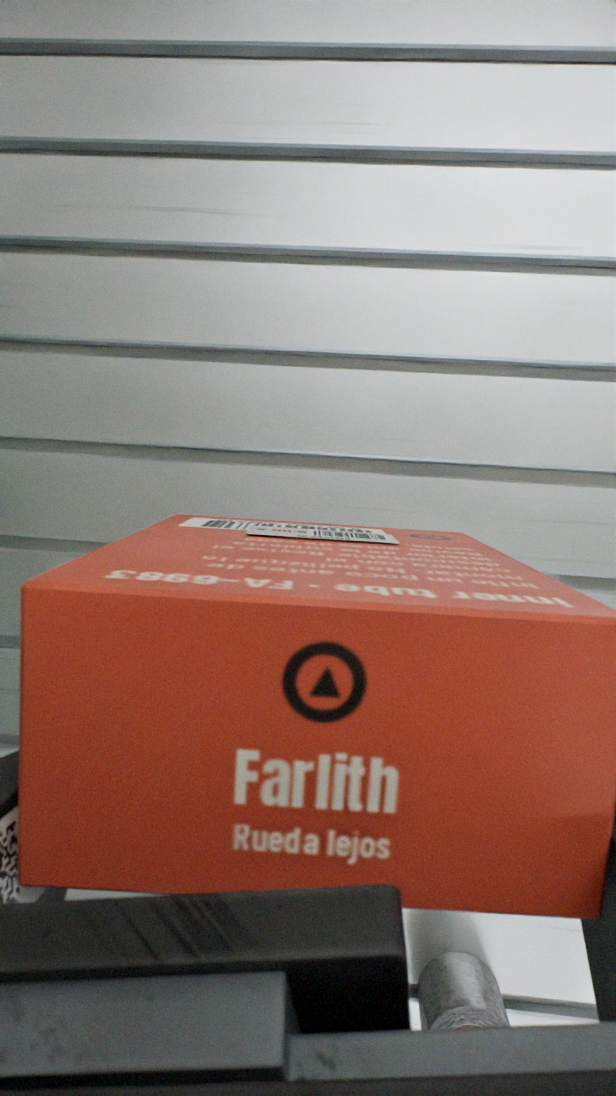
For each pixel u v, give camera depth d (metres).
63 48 0.441
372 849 0.104
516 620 0.099
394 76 0.419
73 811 0.103
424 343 0.415
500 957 0.408
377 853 0.104
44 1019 0.070
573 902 0.105
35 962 0.072
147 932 0.073
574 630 0.100
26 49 0.445
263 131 0.424
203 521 0.195
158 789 0.102
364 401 0.418
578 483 0.419
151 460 0.427
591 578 0.418
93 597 0.099
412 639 0.100
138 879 0.104
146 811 0.103
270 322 0.423
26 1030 0.069
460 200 0.415
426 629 0.100
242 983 0.071
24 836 0.103
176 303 0.427
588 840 0.104
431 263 0.428
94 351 0.443
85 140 0.434
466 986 0.376
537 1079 0.060
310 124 0.422
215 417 0.425
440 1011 0.363
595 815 0.103
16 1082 0.067
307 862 0.104
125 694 0.101
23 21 0.437
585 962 0.404
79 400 0.431
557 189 0.411
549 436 0.409
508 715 0.101
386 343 0.417
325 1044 0.071
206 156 0.439
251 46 0.428
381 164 0.419
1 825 0.104
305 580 0.114
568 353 0.409
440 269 0.416
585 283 0.409
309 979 0.072
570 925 0.405
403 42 0.419
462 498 0.413
